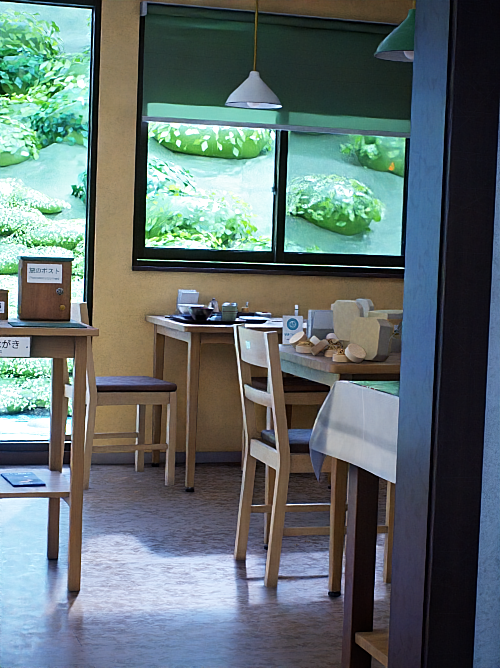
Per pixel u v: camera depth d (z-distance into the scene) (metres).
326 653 3.543
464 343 1.987
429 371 2.006
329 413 2.848
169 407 5.922
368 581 2.826
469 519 2.010
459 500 2.003
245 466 4.557
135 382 5.944
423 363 2.027
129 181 6.415
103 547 4.688
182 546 4.748
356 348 4.106
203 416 6.604
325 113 6.678
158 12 6.366
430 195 2.012
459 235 1.973
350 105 6.714
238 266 6.623
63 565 4.405
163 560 4.526
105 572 4.332
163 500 5.592
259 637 3.668
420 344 2.039
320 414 2.836
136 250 6.469
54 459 4.457
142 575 4.310
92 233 6.401
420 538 2.027
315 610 3.964
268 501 4.726
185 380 6.565
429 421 2.003
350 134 6.728
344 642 2.857
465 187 1.970
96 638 3.604
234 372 6.635
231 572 4.393
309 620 3.855
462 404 1.994
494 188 1.984
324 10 6.638
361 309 4.354
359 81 6.720
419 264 2.047
